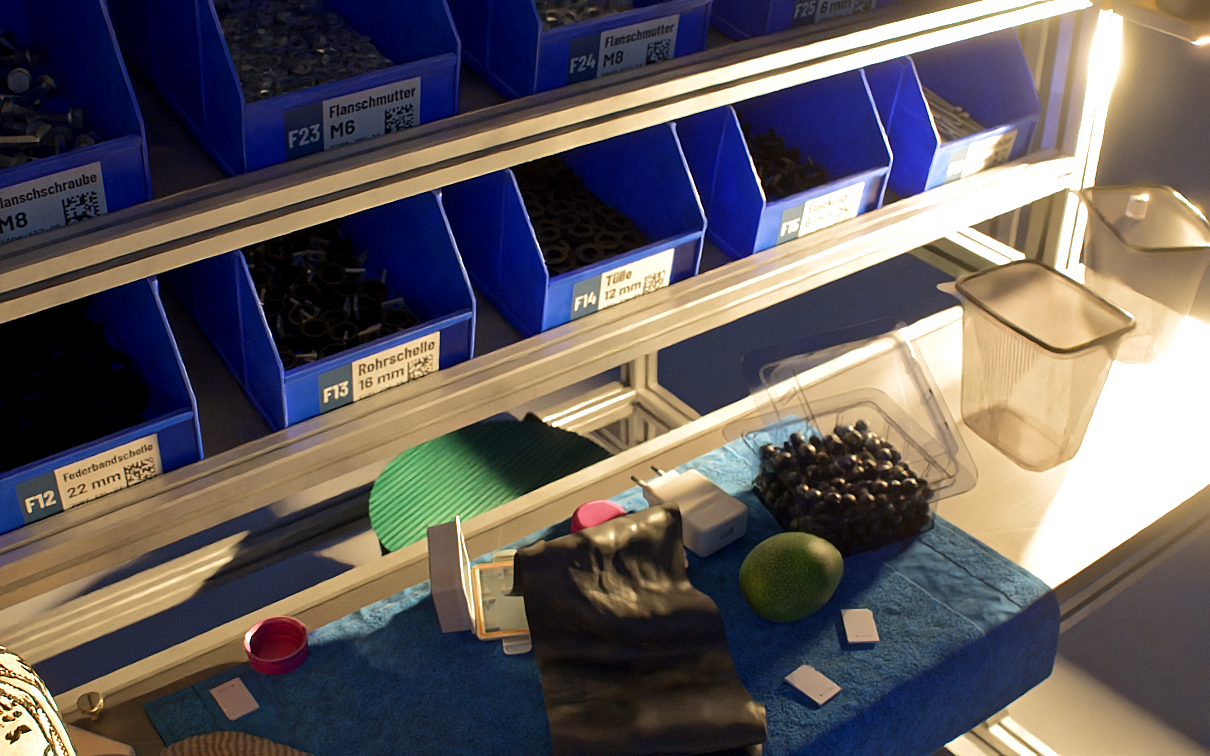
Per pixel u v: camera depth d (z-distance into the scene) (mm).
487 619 884
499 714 817
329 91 772
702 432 1112
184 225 726
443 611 849
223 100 764
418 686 836
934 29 1040
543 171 1113
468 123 832
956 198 1152
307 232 1033
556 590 826
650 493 962
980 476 1023
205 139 806
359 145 800
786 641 870
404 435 890
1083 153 1233
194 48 779
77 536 773
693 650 857
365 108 798
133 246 713
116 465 802
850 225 1107
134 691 833
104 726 808
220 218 738
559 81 881
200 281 924
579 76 888
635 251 981
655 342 994
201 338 955
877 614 890
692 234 1004
